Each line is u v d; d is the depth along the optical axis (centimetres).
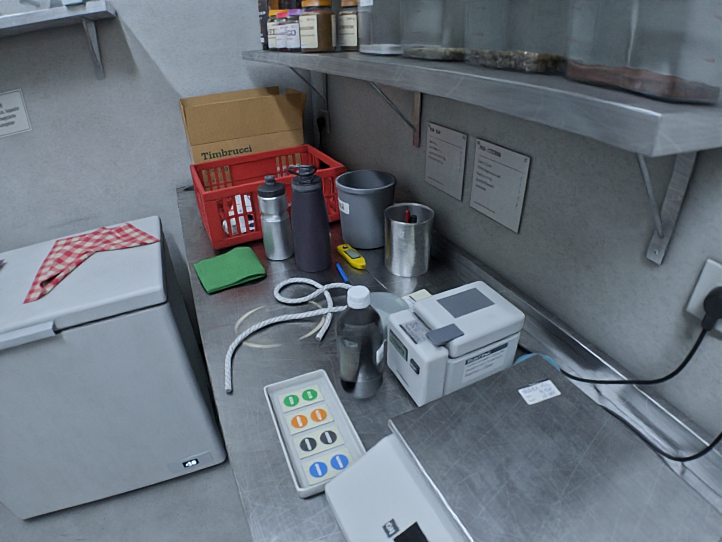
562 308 70.4
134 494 134.4
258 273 95.4
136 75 129.5
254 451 56.1
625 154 52.1
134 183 146.8
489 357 62.5
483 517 36.6
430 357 56.2
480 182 82.3
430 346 57.9
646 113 23.5
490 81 35.8
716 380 45.8
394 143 111.2
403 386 66.8
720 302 41.2
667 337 52.1
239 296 89.6
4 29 87.2
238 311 84.9
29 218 133.1
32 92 115.3
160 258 116.3
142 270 109.6
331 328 79.9
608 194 56.4
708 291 44.4
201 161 126.9
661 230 47.9
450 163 89.9
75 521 121.9
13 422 99.0
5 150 118.9
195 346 158.8
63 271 107.5
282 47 98.4
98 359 103.8
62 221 139.8
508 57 42.3
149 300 102.8
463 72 39.0
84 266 112.2
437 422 46.9
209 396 155.3
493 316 61.4
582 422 45.5
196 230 119.3
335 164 117.0
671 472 38.2
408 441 44.7
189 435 131.3
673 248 48.8
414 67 46.0
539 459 41.8
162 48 129.1
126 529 122.1
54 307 94.3
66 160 131.1
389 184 100.1
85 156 133.8
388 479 44.2
